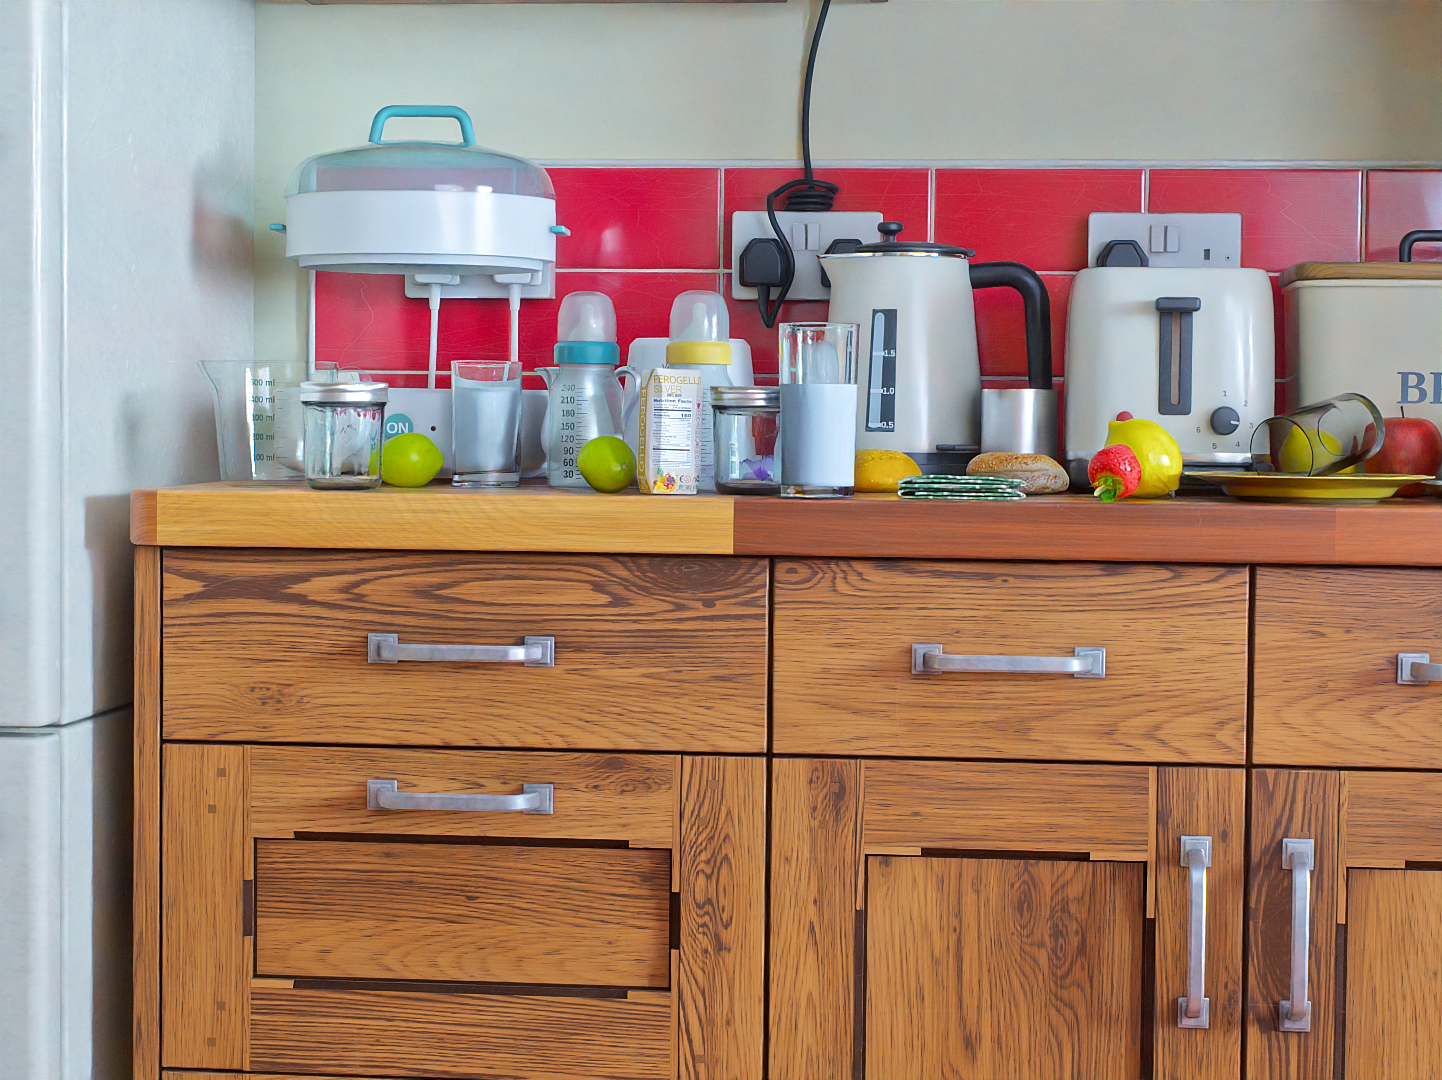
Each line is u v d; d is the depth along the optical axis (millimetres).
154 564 2380
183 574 2378
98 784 2428
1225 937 2301
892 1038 2341
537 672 2350
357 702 2367
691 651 2336
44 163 2277
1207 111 2840
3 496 2283
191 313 2673
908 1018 2339
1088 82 2851
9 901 2297
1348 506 2255
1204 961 2268
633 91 2899
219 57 2751
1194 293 2484
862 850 2328
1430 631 2274
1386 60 2820
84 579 2384
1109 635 2300
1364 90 2823
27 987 2299
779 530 2299
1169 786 2300
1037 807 2312
